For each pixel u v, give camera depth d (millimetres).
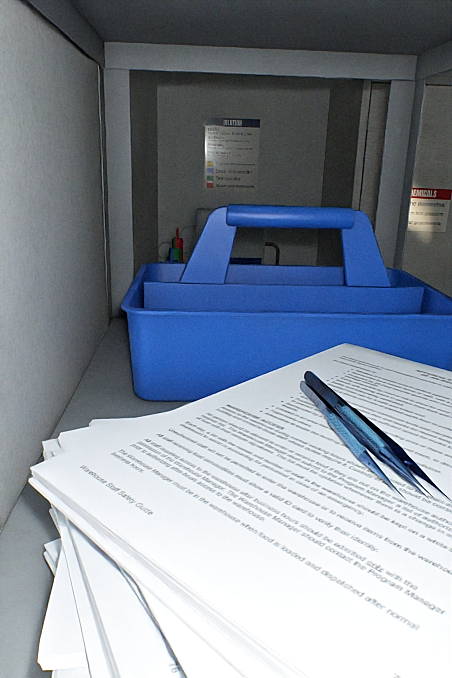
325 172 2102
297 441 320
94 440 338
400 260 866
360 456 292
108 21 652
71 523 284
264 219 650
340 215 653
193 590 209
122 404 594
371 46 748
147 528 242
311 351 585
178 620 210
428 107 1659
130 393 622
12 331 479
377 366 440
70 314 696
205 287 680
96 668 216
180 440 317
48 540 384
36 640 306
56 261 624
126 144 822
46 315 586
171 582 218
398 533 244
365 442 311
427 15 579
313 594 208
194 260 668
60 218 639
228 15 606
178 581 214
